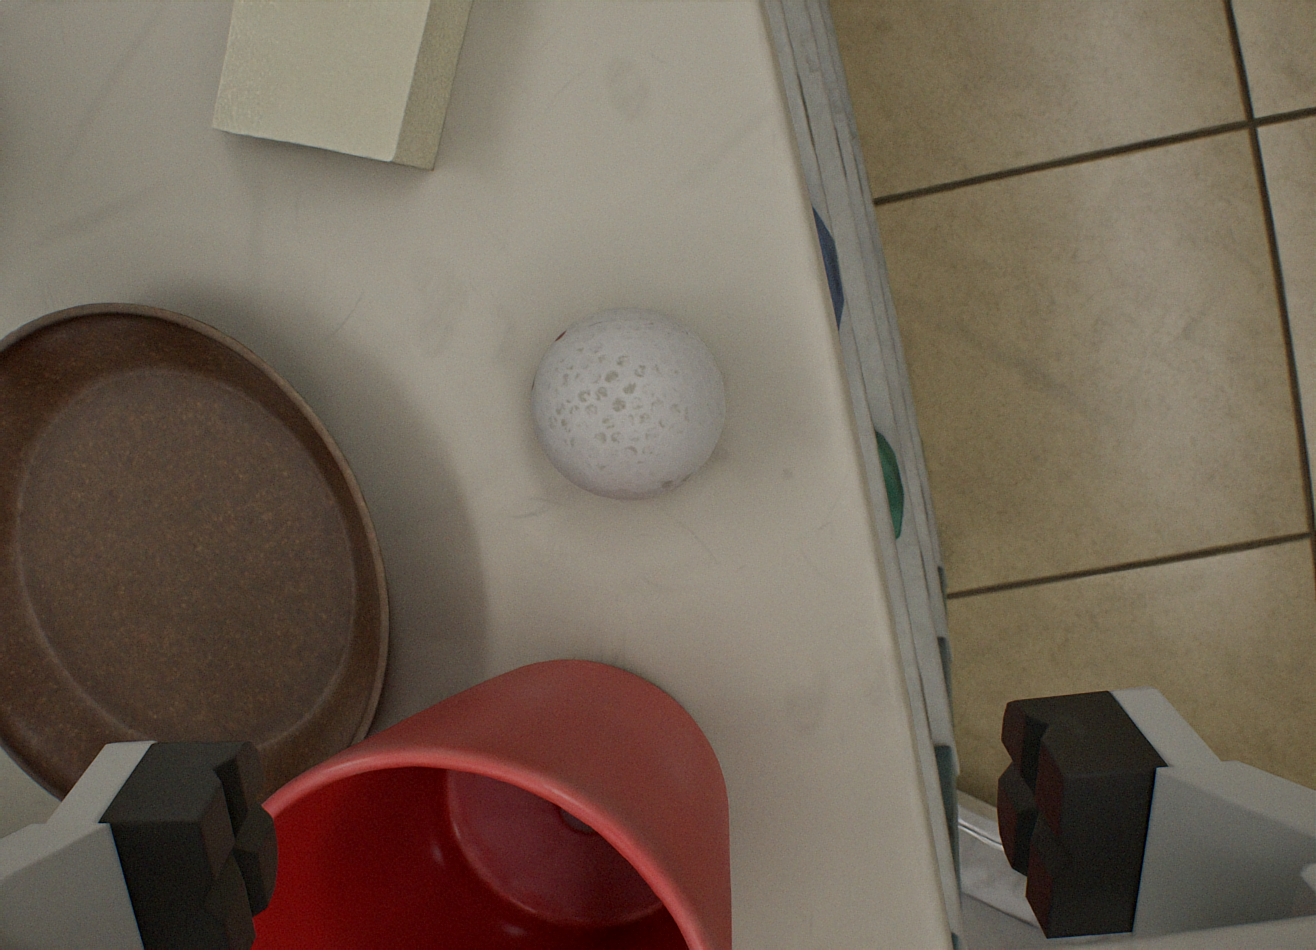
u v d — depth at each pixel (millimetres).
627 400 244
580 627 302
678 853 215
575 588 301
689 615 295
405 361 299
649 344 248
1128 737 104
